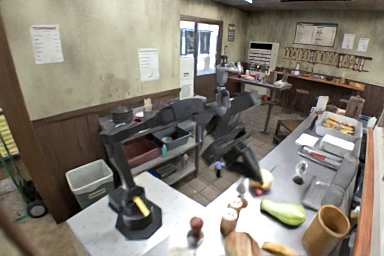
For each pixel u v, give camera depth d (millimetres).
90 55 1272
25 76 1022
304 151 947
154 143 1897
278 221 567
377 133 696
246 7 4079
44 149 1241
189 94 2311
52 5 991
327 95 3773
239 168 336
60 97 1220
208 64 4277
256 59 4432
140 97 1677
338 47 3338
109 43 1338
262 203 605
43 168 1245
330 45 3430
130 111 1367
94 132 1490
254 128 3422
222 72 3014
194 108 362
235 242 432
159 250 478
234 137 407
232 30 4347
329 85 3686
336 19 3199
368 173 511
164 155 1686
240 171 333
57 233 1367
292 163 866
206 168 2311
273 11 4091
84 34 1193
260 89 4603
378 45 2803
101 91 1423
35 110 1126
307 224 547
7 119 993
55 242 1289
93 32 1230
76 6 1091
